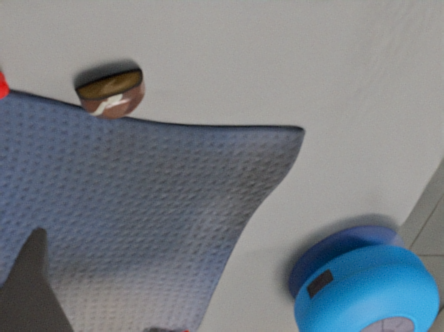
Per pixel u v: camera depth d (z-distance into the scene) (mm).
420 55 477
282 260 560
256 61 450
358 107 490
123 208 490
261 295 578
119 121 448
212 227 516
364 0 443
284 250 554
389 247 544
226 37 435
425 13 459
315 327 535
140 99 426
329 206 538
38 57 414
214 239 522
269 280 570
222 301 572
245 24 433
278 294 582
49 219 481
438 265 2229
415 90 493
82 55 420
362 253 538
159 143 465
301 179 516
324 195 531
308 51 455
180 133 464
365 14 449
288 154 491
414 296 532
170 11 417
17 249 489
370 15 450
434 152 532
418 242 2141
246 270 557
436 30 468
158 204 495
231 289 566
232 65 448
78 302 532
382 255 537
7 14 394
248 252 546
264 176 499
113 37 418
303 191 523
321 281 537
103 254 510
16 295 190
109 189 478
